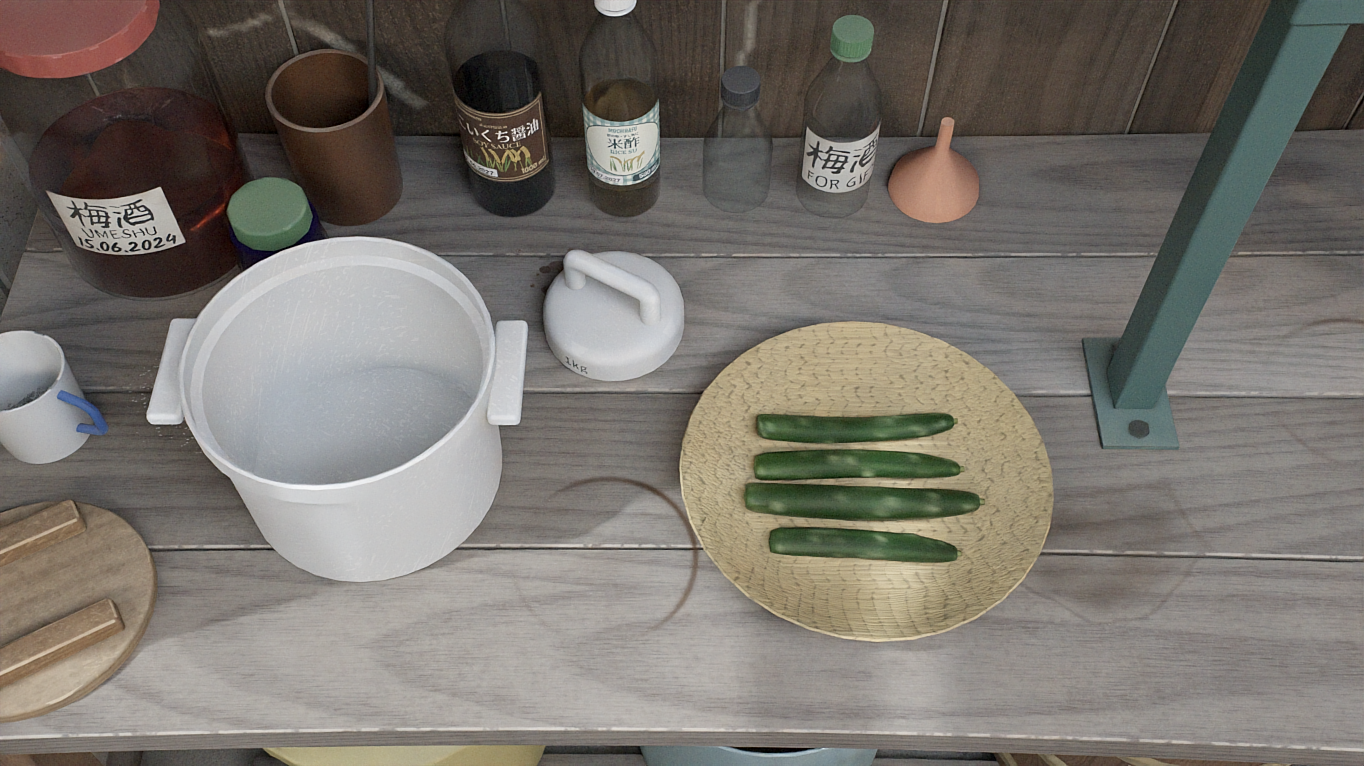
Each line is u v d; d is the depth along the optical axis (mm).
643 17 1308
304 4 1306
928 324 1288
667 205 1371
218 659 1116
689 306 1302
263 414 1204
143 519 1185
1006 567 1116
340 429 1222
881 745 1097
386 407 1234
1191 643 1117
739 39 1330
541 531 1174
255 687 1102
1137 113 1407
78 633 1095
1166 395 1238
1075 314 1293
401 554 1121
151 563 1150
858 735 1081
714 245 1343
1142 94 1392
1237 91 972
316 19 1320
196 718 1090
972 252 1335
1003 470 1178
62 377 1164
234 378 1145
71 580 1142
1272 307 1295
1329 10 876
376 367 1256
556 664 1109
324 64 1312
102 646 1111
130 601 1131
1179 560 1156
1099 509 1183
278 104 1294
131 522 1184
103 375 1265
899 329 1236
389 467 1200
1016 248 1337
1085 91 1381
